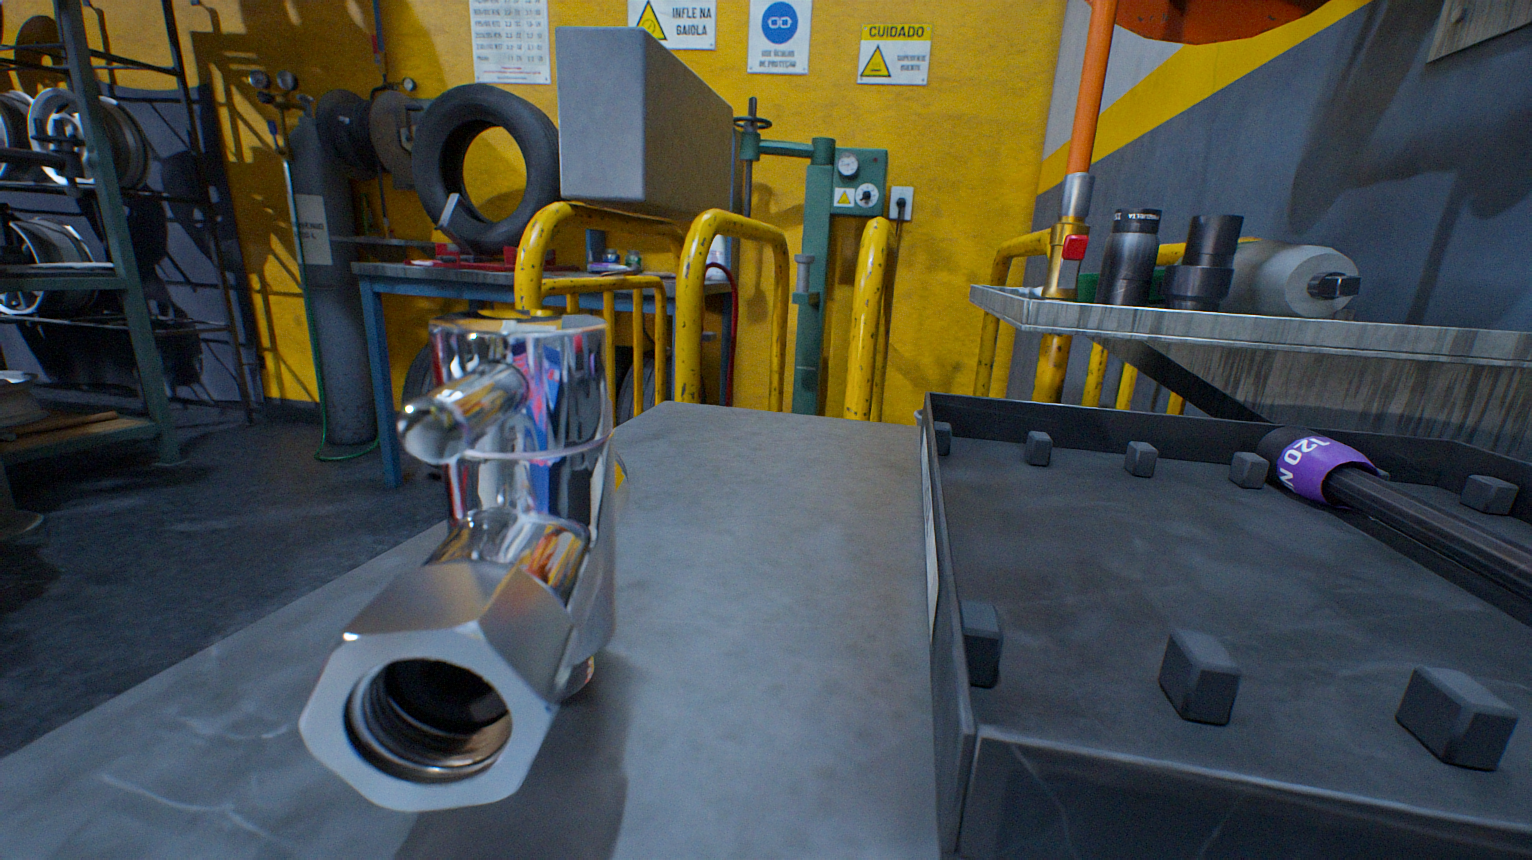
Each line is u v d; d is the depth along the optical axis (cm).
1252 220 82.1
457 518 9.2
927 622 14.1
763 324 265.7
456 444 6.7
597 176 80.2
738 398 276.3
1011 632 13.5
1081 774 7.6
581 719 10.5
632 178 79.5
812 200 230.3
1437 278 52.8
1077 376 155.1
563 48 76.9
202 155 288.5
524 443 8.8
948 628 10.2
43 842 7.9
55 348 333.7
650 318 273.7
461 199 217.0
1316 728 11.2
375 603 6.9
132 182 273.4
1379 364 34.6
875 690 11.7
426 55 260.9
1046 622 14.0
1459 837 7.0
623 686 11.4
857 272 70.8
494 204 272.6
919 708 11.3
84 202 307.6
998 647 11.4
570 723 10.4
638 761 9.7
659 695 11.2
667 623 13.4
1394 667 13.2
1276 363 35.4
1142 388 112.8
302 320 305.0
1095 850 7.9
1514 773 10.4
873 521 19.5
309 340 307.3
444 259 203.6
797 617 14.0
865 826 8.8
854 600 14.8
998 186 236.3
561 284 89.3
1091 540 18.6
